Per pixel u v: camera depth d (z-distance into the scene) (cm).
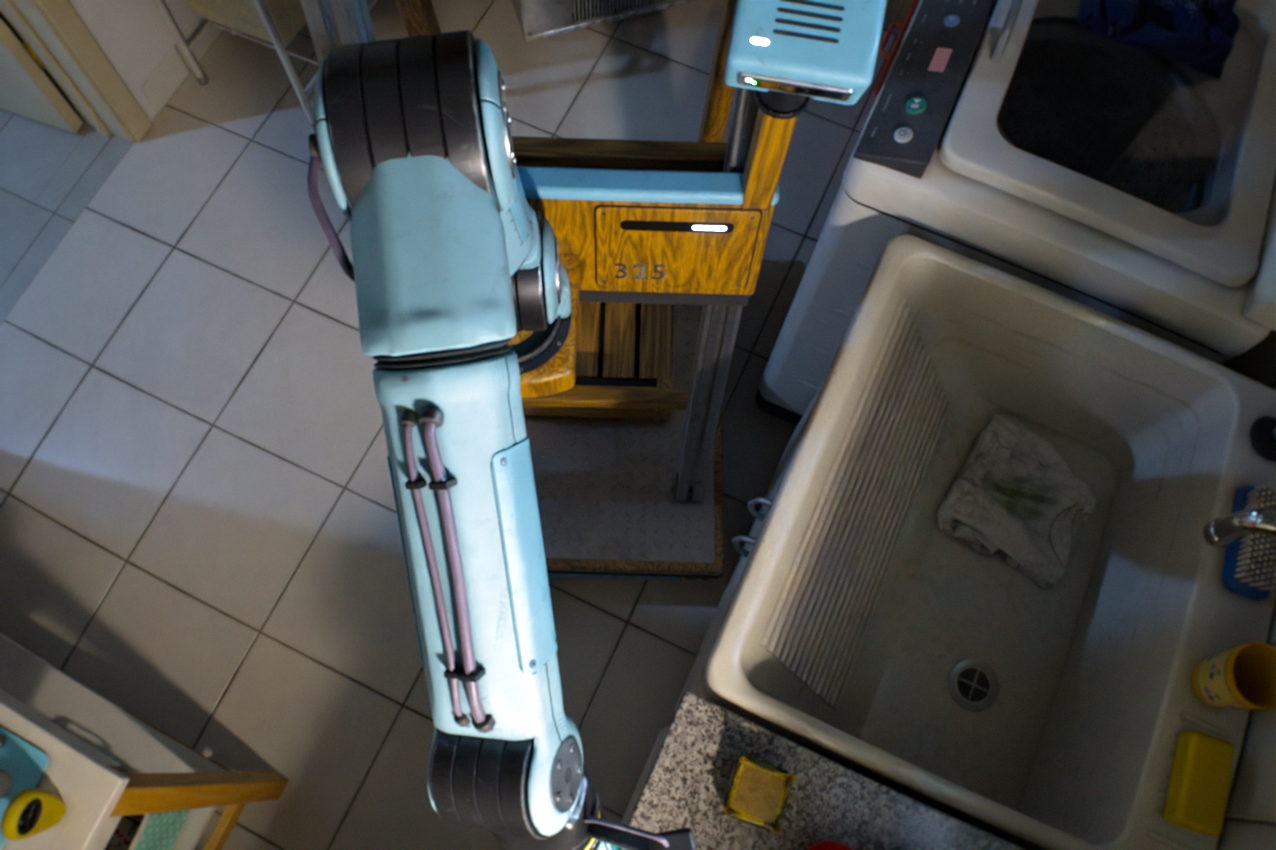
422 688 180.8
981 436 135.9
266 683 180.8
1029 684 126.3
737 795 90.0
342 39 87.6
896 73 119.1
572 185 98.7
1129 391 121.2
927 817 92.8
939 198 114.3
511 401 50.4
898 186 115.5
